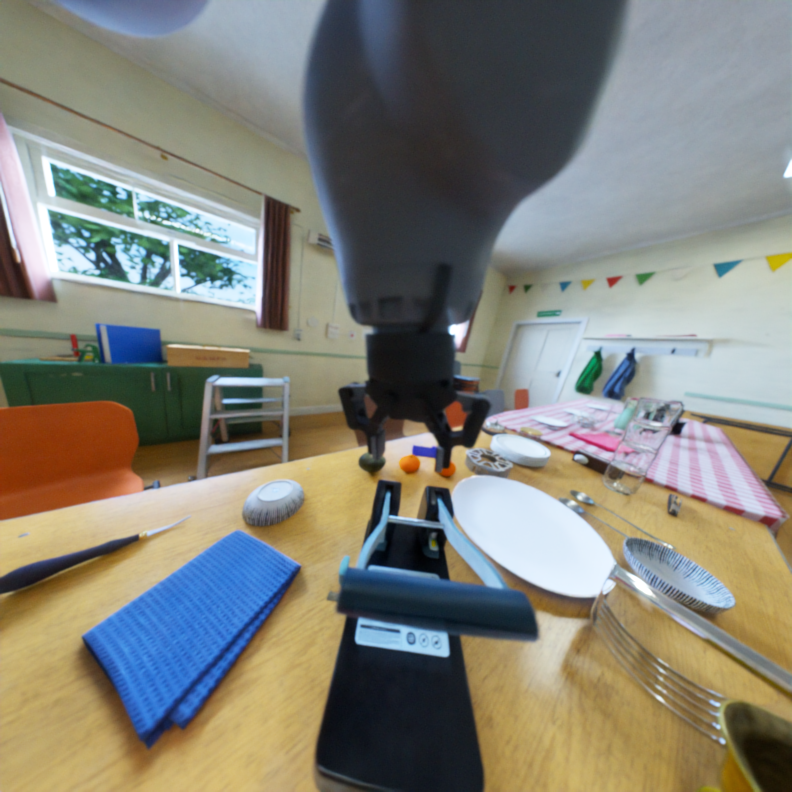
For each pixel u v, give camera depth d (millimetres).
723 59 1022
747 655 180
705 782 169
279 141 1682
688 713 200
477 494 486
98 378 1269
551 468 663
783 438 1829
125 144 1321
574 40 60
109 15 91
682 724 197
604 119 1316
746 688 225
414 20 53
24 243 1168
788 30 920
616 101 1223
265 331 2026
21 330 1299
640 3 892
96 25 1135
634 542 372
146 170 1383
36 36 1090
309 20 1037
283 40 1117
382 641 212
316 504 415
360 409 222
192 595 248
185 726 167
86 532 314
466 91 61
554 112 70
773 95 1129
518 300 3696
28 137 1160
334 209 112
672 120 1285
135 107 1303
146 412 1428
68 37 1134
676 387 2319
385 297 119
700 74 1080
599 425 1246
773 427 1875
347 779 143
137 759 155
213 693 187
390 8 54
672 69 1073
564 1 54
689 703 207
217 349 1561
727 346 2072
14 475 608
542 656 233
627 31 969
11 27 1052
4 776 145
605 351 2756
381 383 182
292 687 194
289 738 169
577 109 73
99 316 1458
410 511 423
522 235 2601
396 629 223
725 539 438
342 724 164
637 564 326
